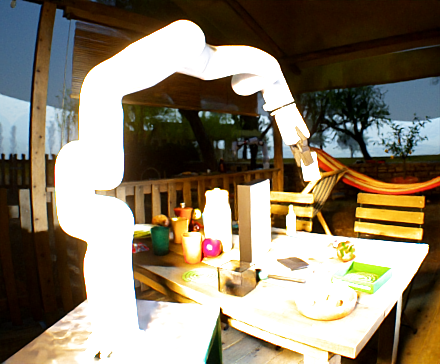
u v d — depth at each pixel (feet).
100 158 1.779
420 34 9.115
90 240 1.694
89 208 1.764
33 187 5.481
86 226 1.715
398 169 21.754
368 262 3.346
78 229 1.760
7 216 5.004
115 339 1.626
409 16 9.203
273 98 2.950
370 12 9.509
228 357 4.912
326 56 11.263
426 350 4.541
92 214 1.727
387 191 8.930
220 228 3.976
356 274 2.977
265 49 12.652
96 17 6.811
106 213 1.733
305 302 2.465
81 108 1.825
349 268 3.108
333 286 2.602
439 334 4.956
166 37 1.932
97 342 1.594
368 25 10.060
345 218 15.984
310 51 12.089
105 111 1.820
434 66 9.990
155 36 1.895
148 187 7.745
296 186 27.006
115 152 1.850
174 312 2.310
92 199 1.840
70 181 1.875
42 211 5.561
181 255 3.797
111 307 1.675
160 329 2.028
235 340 5.494
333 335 1.946
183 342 1.878
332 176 8.481
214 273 3.189
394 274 2.920
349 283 2.710
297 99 39.593
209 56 2.401
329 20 10.317
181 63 2.011
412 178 20.155
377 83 11.209
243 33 11.969
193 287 2.841
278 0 9.977
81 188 1.963
